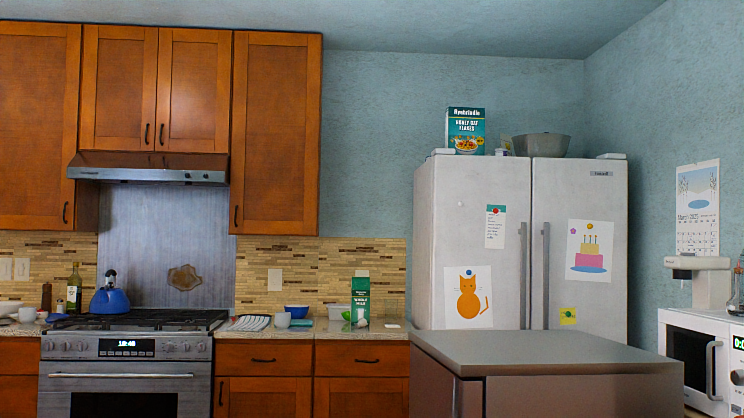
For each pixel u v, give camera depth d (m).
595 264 2.911
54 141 3.220
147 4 3.002
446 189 2.879
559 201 2.913
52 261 3.497
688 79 2.642
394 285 3.624
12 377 2.868
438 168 2.880
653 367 1.651
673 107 2.754
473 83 3.711
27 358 2.876
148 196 3.551
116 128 3.244
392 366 2.988
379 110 3.666
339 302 3.598
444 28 3.257
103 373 2.802
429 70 3.696
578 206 2.918
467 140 3.183
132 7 3.045
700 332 1.821
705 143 2.511
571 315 2.893
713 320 1.741
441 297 2.856
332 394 2.972
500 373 1.583
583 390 1.617
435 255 2.863
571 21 3.118
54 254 3.499
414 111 3.680
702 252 2.503
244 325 3.078
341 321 3.368
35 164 3.209
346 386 2.970
